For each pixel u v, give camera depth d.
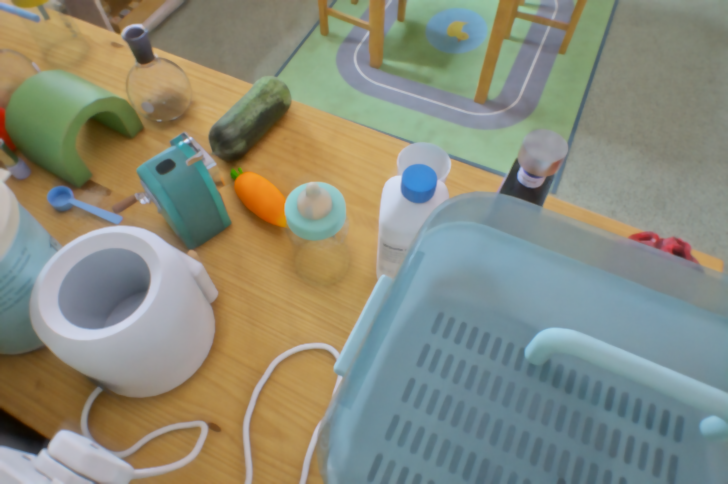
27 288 0.485
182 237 0.584
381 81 1.984
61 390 0.529
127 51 0.799
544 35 2.118
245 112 0.664
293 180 0.668
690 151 1.800
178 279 0.457
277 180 0.668
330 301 0.579
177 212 0.547
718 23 2.159
